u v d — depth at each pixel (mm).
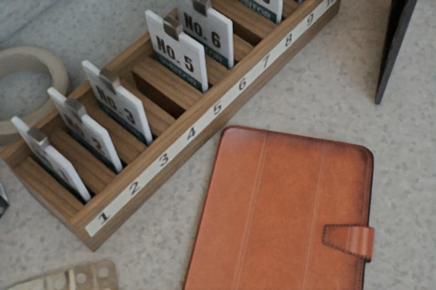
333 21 596
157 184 490
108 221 457
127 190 450
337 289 442
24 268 464
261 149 507
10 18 577
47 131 453
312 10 539
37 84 559
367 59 569
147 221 483
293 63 568
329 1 559
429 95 546
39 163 469
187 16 484
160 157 463
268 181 491
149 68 494
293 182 490
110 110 467
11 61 553
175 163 494
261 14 530
